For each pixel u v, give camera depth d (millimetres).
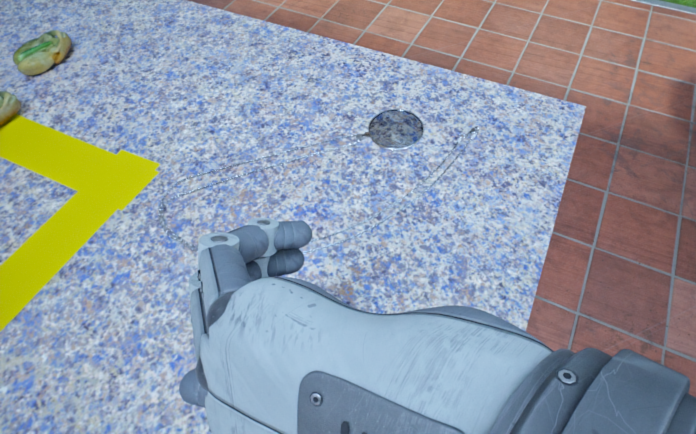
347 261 286
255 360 103
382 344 97
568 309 1095
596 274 1147
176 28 433
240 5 1867
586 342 1046
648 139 1418
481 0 1883
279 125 356
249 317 106
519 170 329
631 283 1132
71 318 265
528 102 371
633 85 1570
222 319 110
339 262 285
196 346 126
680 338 1051
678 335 1055
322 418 96
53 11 450
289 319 104
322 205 311
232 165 330
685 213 1255
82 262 286
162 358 251
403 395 91
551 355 92
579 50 1683
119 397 239
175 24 437
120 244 294
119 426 231
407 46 1701
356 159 335
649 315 1083
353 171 329
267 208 310
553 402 77
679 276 1144
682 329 1064
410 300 270
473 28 1767
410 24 1784
